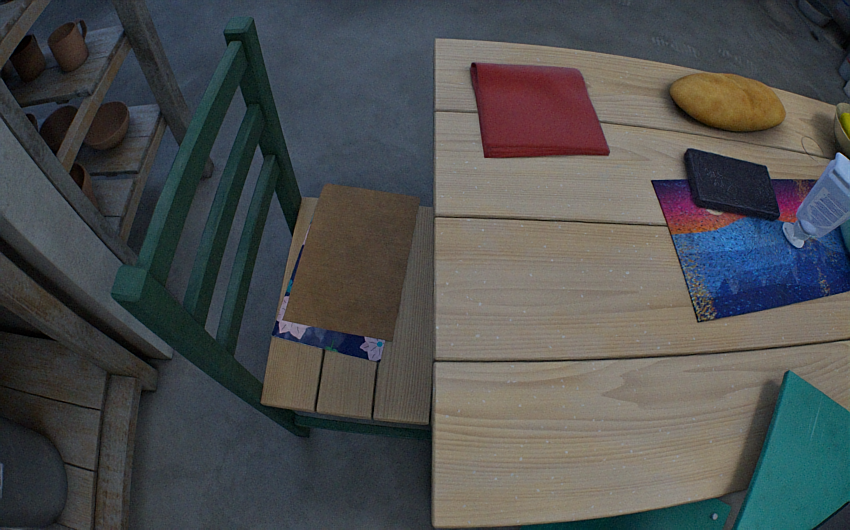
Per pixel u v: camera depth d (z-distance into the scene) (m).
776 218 0.611
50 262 0.725
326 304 0.858
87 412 0.982
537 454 0.473
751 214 0.613
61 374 1.018
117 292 0.397
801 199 0.641
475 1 2.006
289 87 1.717
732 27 2.119
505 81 0.696
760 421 0.484
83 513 0.864
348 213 0.944
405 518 1.090
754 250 0.592
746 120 0.665
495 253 0.577
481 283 0.559
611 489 0.455
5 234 0.634
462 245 0.580
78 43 0.884
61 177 0.746
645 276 0.570
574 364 0.518
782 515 0.395
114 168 1.149
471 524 0.439
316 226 0.928
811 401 0.457
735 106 0.658
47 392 0.991
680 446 0.474
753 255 0.588
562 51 0.754
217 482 1.100
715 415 0.490
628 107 0.702
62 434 0.947
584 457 0.471
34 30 2.007
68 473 0.904
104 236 0.915
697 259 0.581
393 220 0.940
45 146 0.685
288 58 1.793
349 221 0.936
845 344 0.529
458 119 0.671
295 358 0.814
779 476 0.417
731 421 0.486
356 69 1.766
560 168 0.639
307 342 0.826
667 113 0.703
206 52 1.819
